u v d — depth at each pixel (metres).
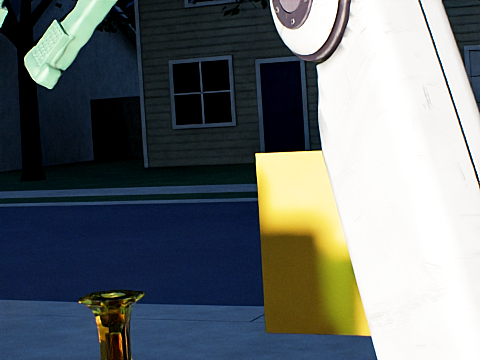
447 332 0.411
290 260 1.749
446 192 0.424
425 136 0.431
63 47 0.730
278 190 1.750
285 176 1.743
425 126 0.433
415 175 0.427
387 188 0.443
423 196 0.424
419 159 0.428
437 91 0.443
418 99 0.438
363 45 0.451
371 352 4.891
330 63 0.478
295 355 4.941
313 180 1.723
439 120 0.437
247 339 5.366
